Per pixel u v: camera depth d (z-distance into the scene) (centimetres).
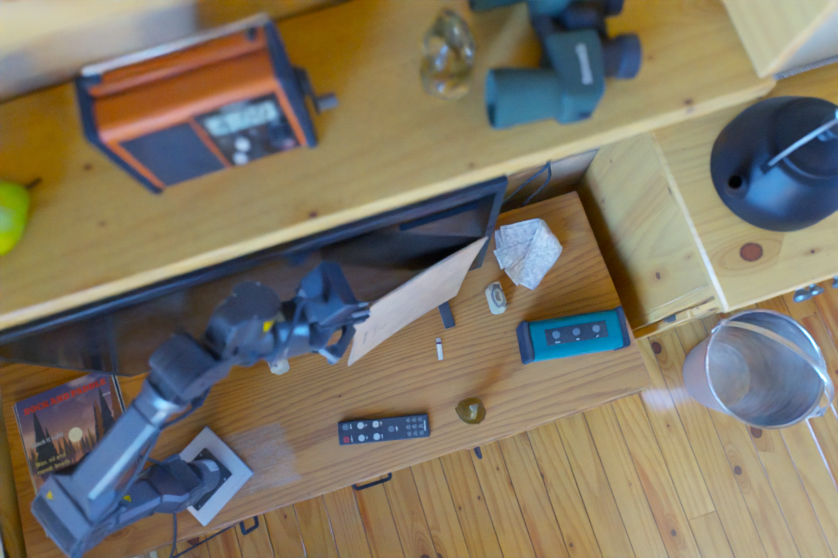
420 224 76.3
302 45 56.1
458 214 77.6
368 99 54.7
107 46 54.8
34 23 22.8
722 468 163.7
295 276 81.4
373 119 54.3
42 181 53.5
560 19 53.9
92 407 113.8
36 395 114.4
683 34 55.8
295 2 56.7
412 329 117.7
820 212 82.2
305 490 111.4
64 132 54.5
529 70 50.1
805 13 47.2
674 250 100.8
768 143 80.2
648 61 55.2
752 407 159.7
